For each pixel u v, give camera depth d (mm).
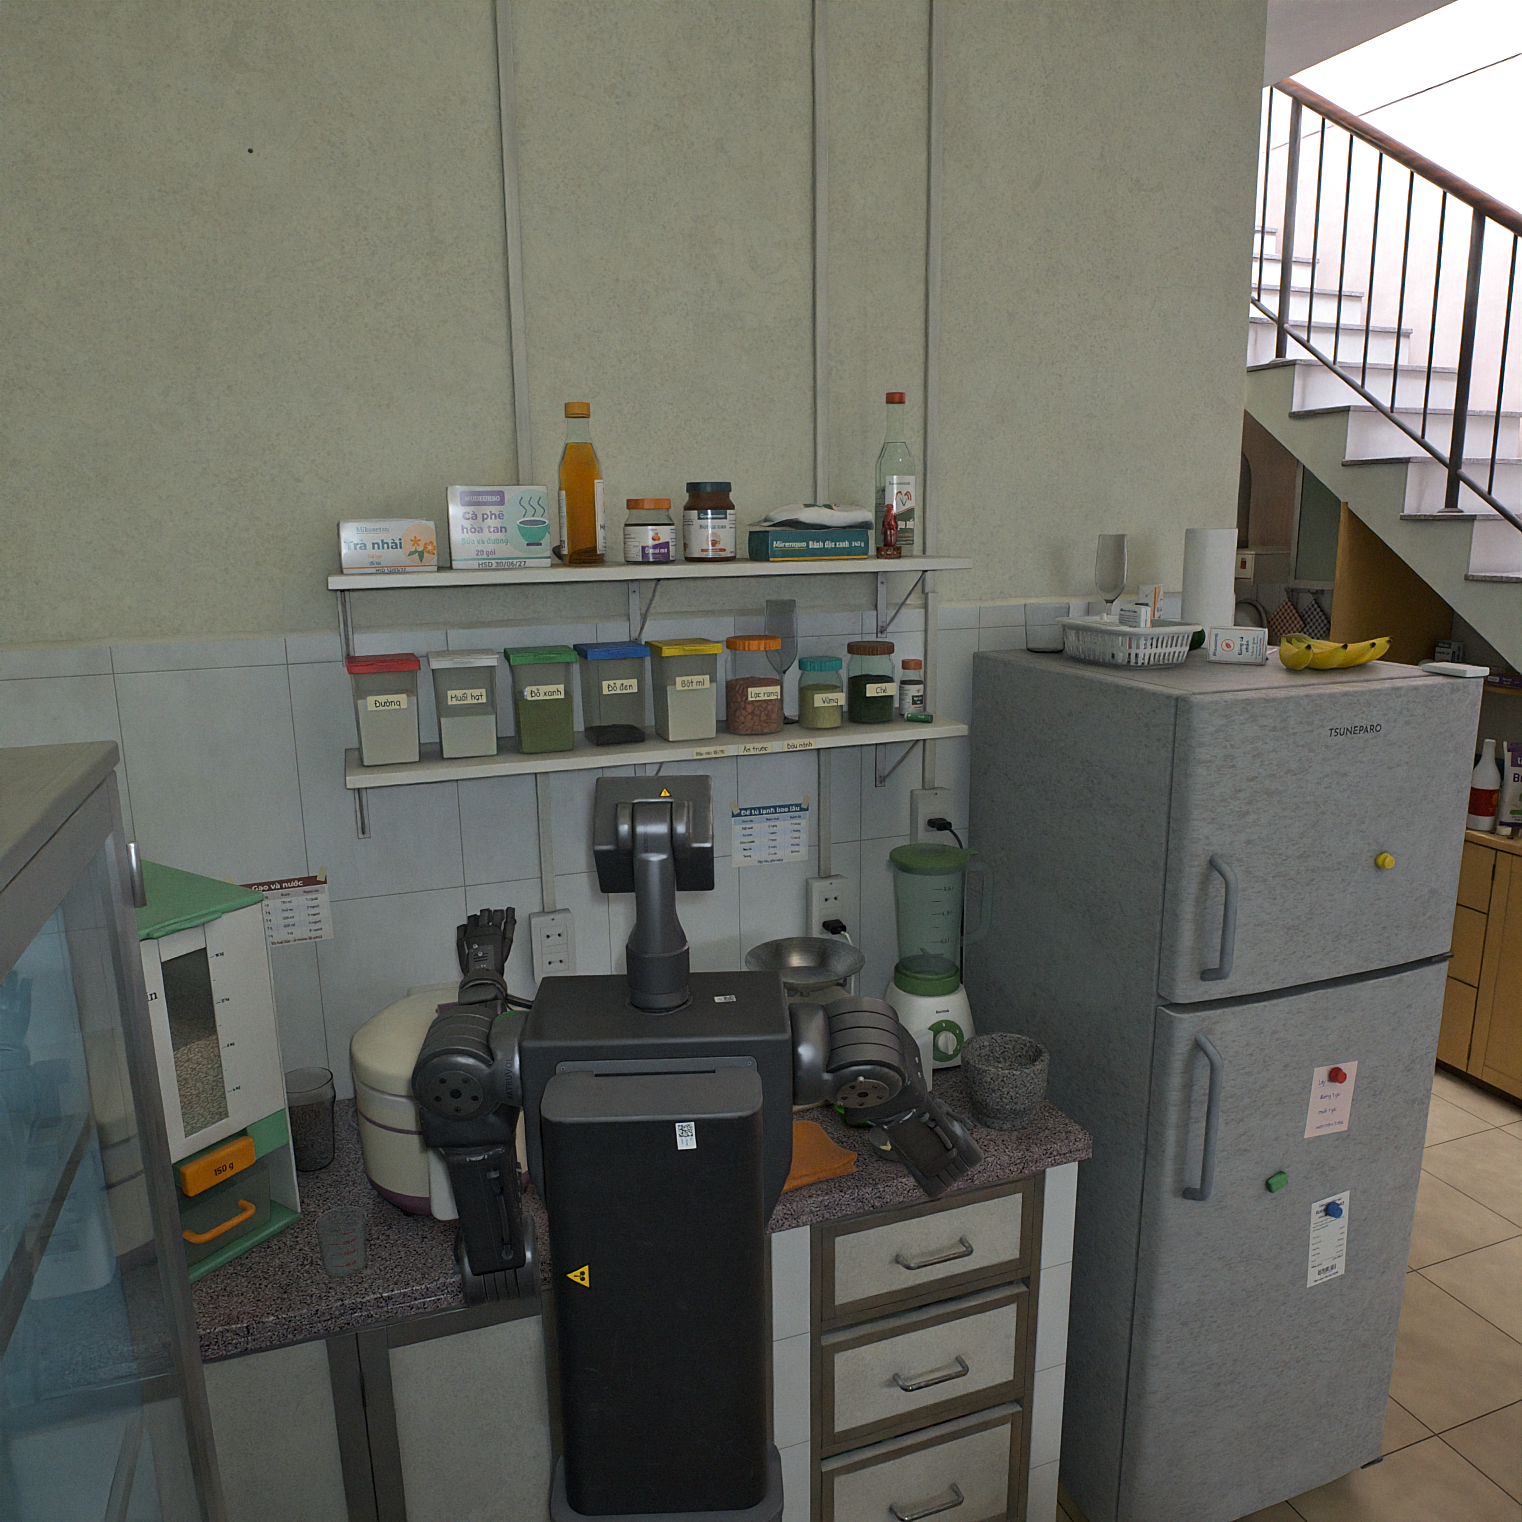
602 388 1892
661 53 1818
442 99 1725
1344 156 4739
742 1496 1081
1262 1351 1898
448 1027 1192
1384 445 3895
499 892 1988
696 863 1153
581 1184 1003
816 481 2039
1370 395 3777
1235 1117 1767
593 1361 1042
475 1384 1566
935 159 1993
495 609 1904
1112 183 2132
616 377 1896
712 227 1900
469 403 1826
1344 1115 1849
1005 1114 1817
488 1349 1563
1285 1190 1837
